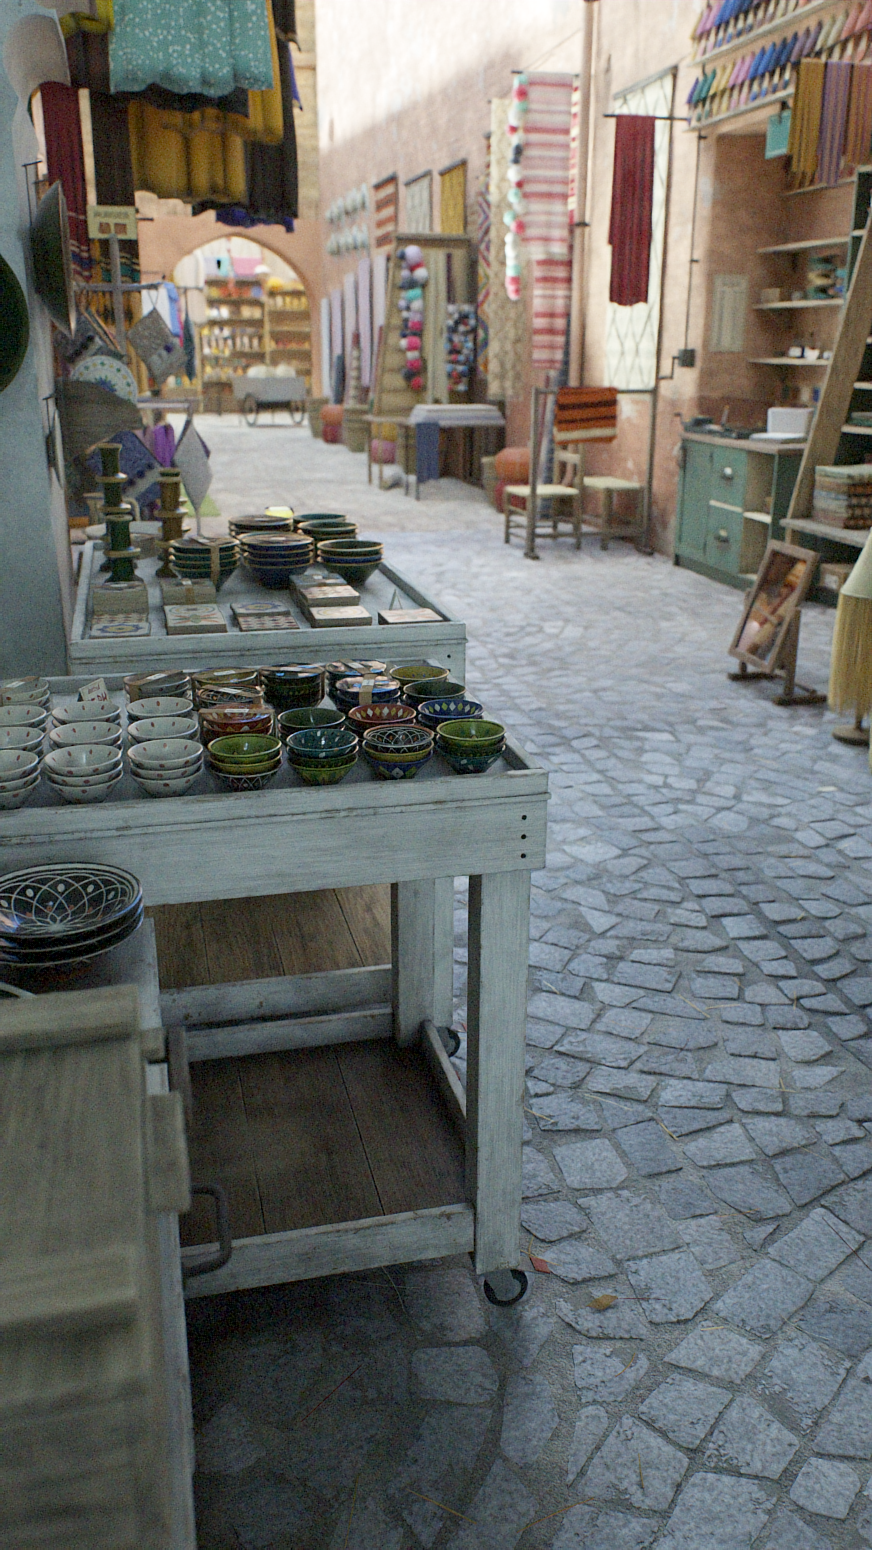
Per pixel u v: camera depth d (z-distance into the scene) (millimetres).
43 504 2759
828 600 6547
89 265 4470
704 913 3028
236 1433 1574
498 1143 1656
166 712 1636
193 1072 2088
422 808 1454
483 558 7965
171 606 2204
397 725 1530
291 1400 1624
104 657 1957
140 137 4897
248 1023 2520
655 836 3483
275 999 2244
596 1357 1694
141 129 4886
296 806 1420
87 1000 779
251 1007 2238
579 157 8734
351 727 1566
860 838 3485
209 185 5016
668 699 4828
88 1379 510
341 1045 2170
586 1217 1970
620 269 7443
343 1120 1961
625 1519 1461
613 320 8534
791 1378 1661
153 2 3672
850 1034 2491
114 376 3331
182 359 4025
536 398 7643
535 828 1502
